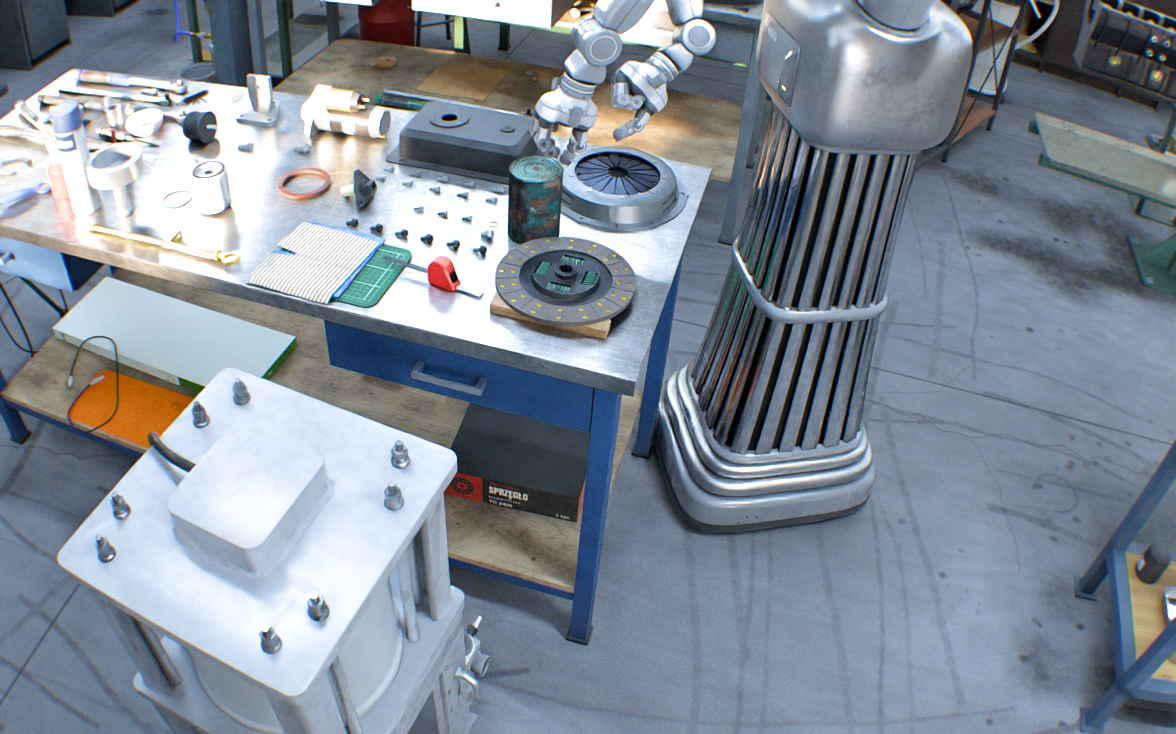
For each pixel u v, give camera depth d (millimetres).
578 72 1489
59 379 2257
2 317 2725
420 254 1659
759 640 2068
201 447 1287
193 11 3730
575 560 1973
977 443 2584
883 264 1897
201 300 2537
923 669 2012
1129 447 2601
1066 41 4735
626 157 1891
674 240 1740
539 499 2025
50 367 2288
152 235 1667
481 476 2021
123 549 1138
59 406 2184
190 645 1051
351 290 1567
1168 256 3360
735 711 1926
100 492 2236
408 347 1590
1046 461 2541
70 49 4404
